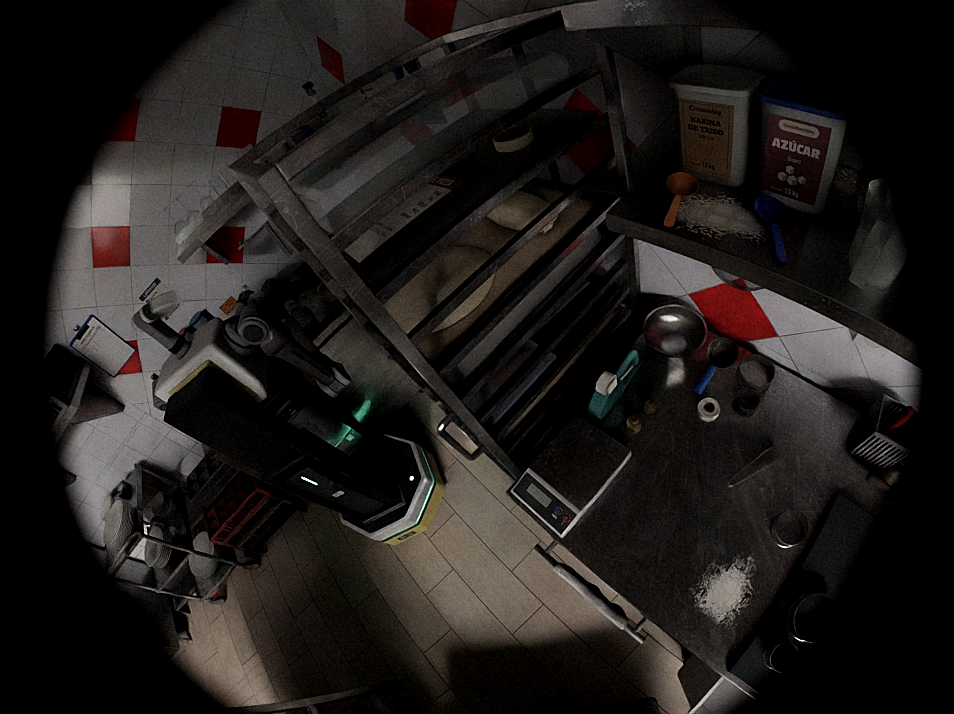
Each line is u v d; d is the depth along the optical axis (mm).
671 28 414
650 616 618
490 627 1384
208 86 1176
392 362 1961
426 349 726
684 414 850
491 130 492
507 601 1435
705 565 635
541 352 891
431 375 615
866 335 310
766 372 818
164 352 1590
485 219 933
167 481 1784
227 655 1586
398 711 1124
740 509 670
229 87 1243
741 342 915
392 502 1581
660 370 944
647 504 763
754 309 798
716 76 408
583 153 864
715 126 428
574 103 753
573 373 1067
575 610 1320
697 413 834
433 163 462
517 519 1652
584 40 592
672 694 970
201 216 1448
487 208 560
